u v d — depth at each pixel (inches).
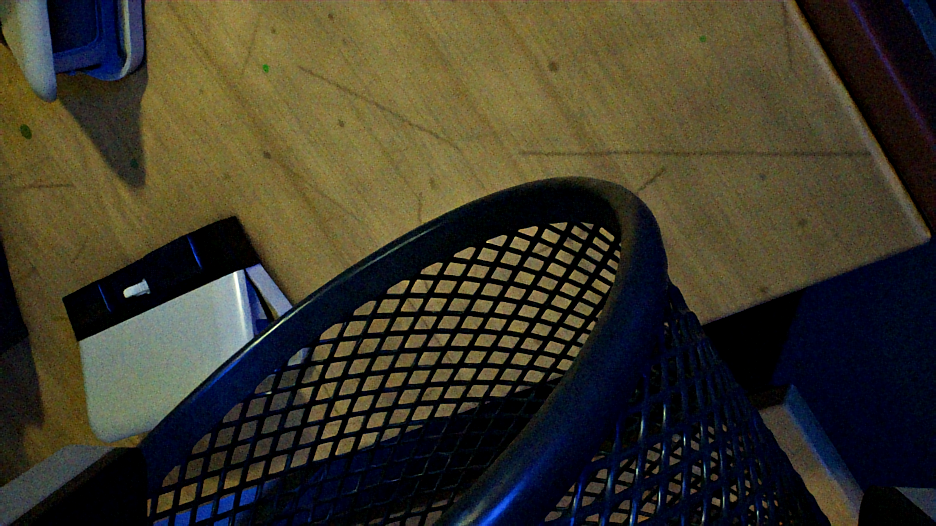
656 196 10.39
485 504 2.86
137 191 14.24
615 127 10.21
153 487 5.46
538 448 2.95
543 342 5.96
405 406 6.29
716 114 9.63
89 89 13.63
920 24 35.74
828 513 17.25
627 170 10.39
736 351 19.54
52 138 14.53
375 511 24.08
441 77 10.88
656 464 6.18
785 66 9.10
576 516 3.10
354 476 27.57
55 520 3.20
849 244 9.67
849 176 9.33
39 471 3.51
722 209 10.11
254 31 11.77
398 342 13.30
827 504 17.16
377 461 27.49
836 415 19.01
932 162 8.90
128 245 14.97
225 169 13.18
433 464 24.50
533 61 10.26
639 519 19.45
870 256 9.63
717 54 9.33
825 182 9.47
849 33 8.68
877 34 8.67
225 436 16.33
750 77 9.30
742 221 10.08
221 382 5.84
